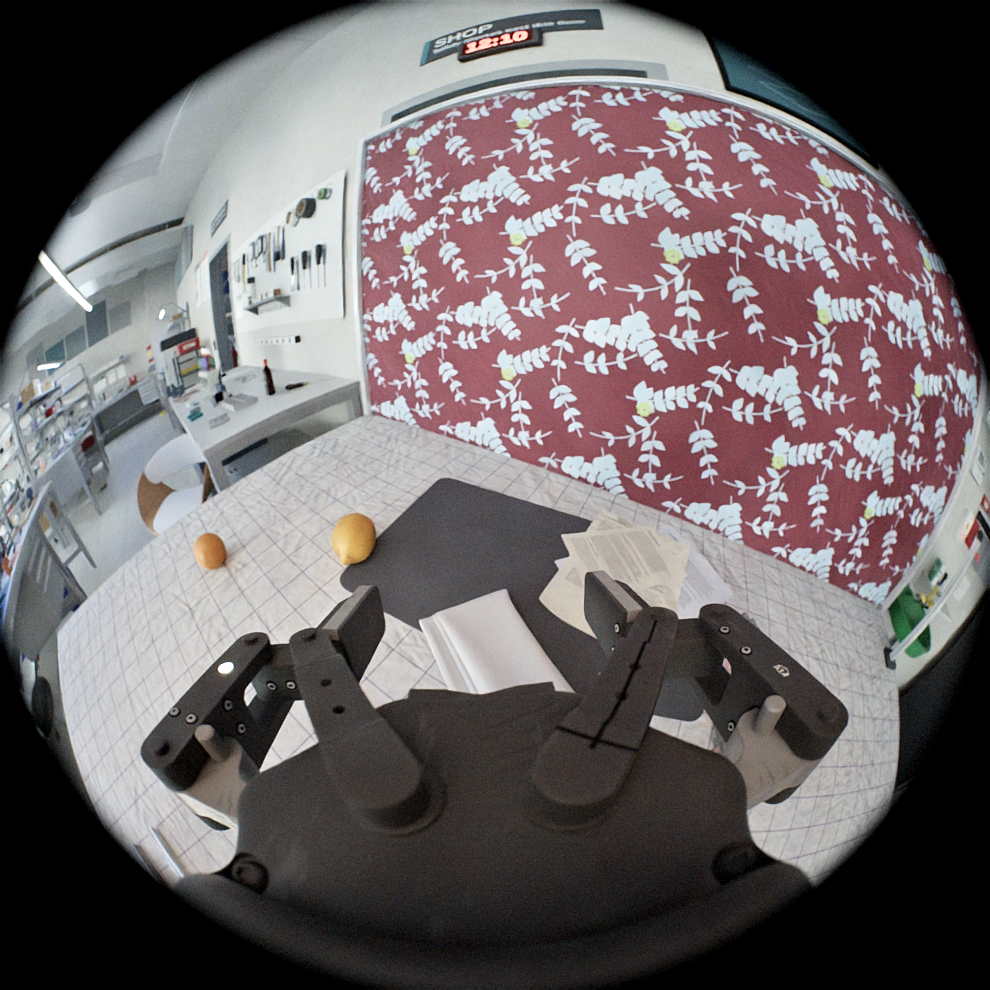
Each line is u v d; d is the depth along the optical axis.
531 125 0.310
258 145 0.670
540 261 0.505
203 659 0.290
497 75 0.287
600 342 0.540
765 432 0.434
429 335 0.733
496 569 0.500
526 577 0.489
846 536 0.374
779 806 0.120
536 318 0.579
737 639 0.054
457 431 0.851
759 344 0.367
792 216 0.183
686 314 0.422
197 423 0.950
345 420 1.492
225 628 0.344
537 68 0.236
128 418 3.242
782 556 0.503
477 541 0.550
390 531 0.557
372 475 0.708
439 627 0.376
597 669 0.359
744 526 0.540
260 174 0.831
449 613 0.394
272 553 0.486
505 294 0.581
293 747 0.237
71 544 1.008
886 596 0.299
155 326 2.849
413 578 0.475
